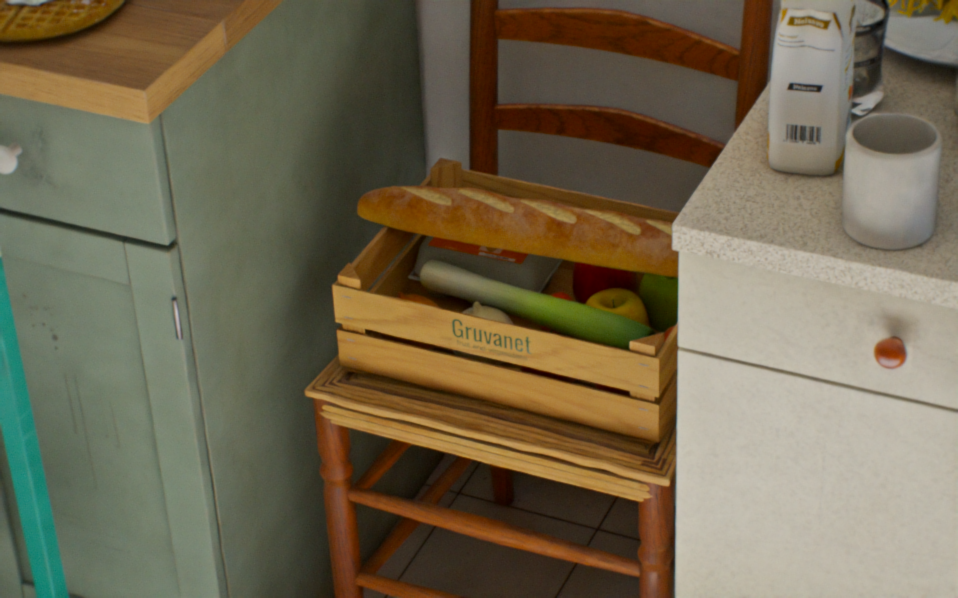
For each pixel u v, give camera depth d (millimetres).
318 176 2558
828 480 2090
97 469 2532
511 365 2490
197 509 2484
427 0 2715
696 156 2583
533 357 2374
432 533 2971
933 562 2090
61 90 2192
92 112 2221
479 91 2641
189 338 2360
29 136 2277
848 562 2135
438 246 2564
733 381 2074
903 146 1959
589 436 2398
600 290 2530
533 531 2490
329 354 2685
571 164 2758
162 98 2179
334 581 2654
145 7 2292
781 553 2165
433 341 2423
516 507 3008
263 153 2423
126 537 2576
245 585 2604
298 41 2444
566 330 2438
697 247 1987
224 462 2489
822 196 2011
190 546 2524
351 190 2647
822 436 2065
